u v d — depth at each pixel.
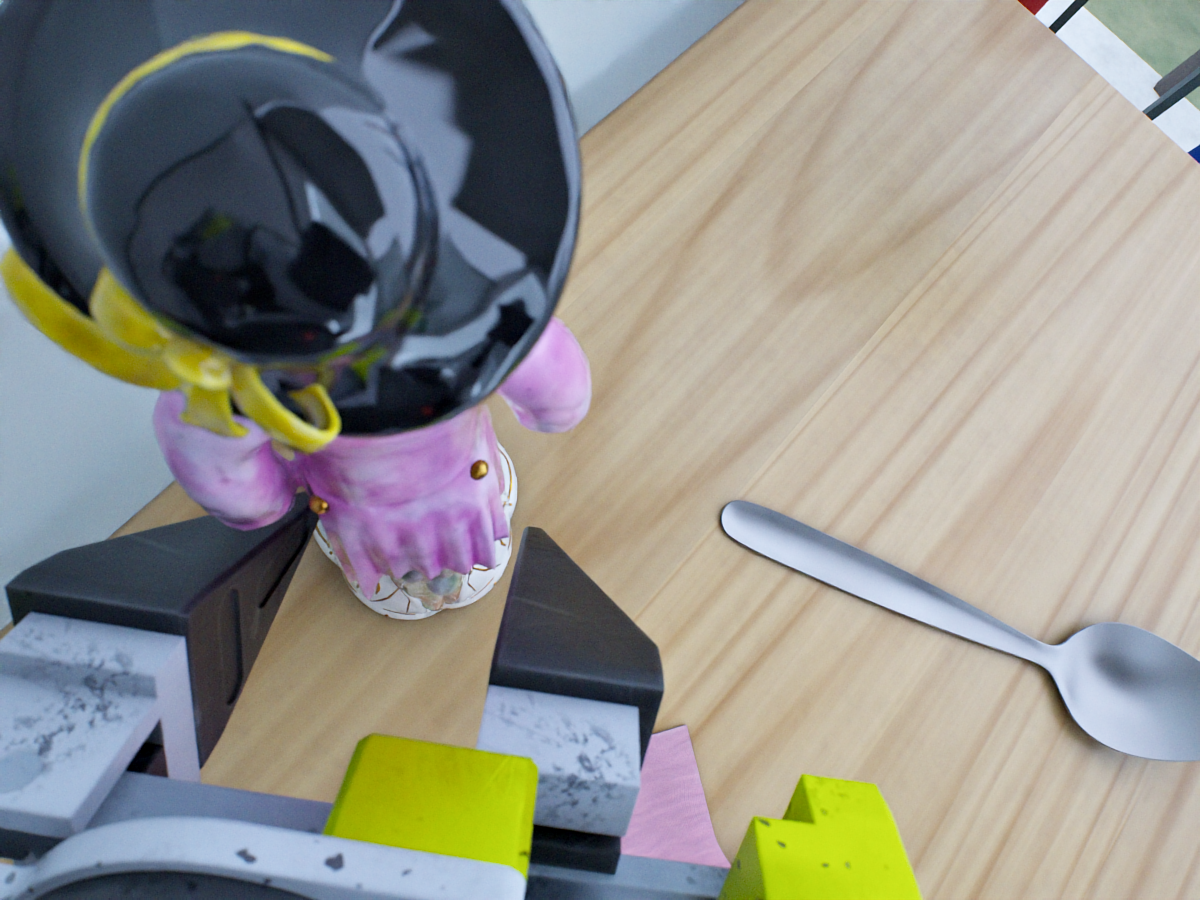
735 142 0.282
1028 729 0.245
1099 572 0.265
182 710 0.110
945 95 0.307
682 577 0.237
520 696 0.109
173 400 0.080
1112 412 0.283
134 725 0.097
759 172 0.281
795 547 0.245
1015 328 0.284
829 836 0.097
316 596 0.216
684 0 0.300
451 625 0.221
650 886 0.106
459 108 0.052
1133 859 0.241
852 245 0.280
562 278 0.059
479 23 0.052
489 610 0.224
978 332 0.281
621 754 0.103
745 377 0.258
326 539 0.212
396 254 0.050
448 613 0.221
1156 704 0.249
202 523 0.136
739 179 0.278
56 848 0.080
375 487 0.112
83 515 0.227
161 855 0.074
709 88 0.286
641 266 0.262
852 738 0.234
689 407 0.252
